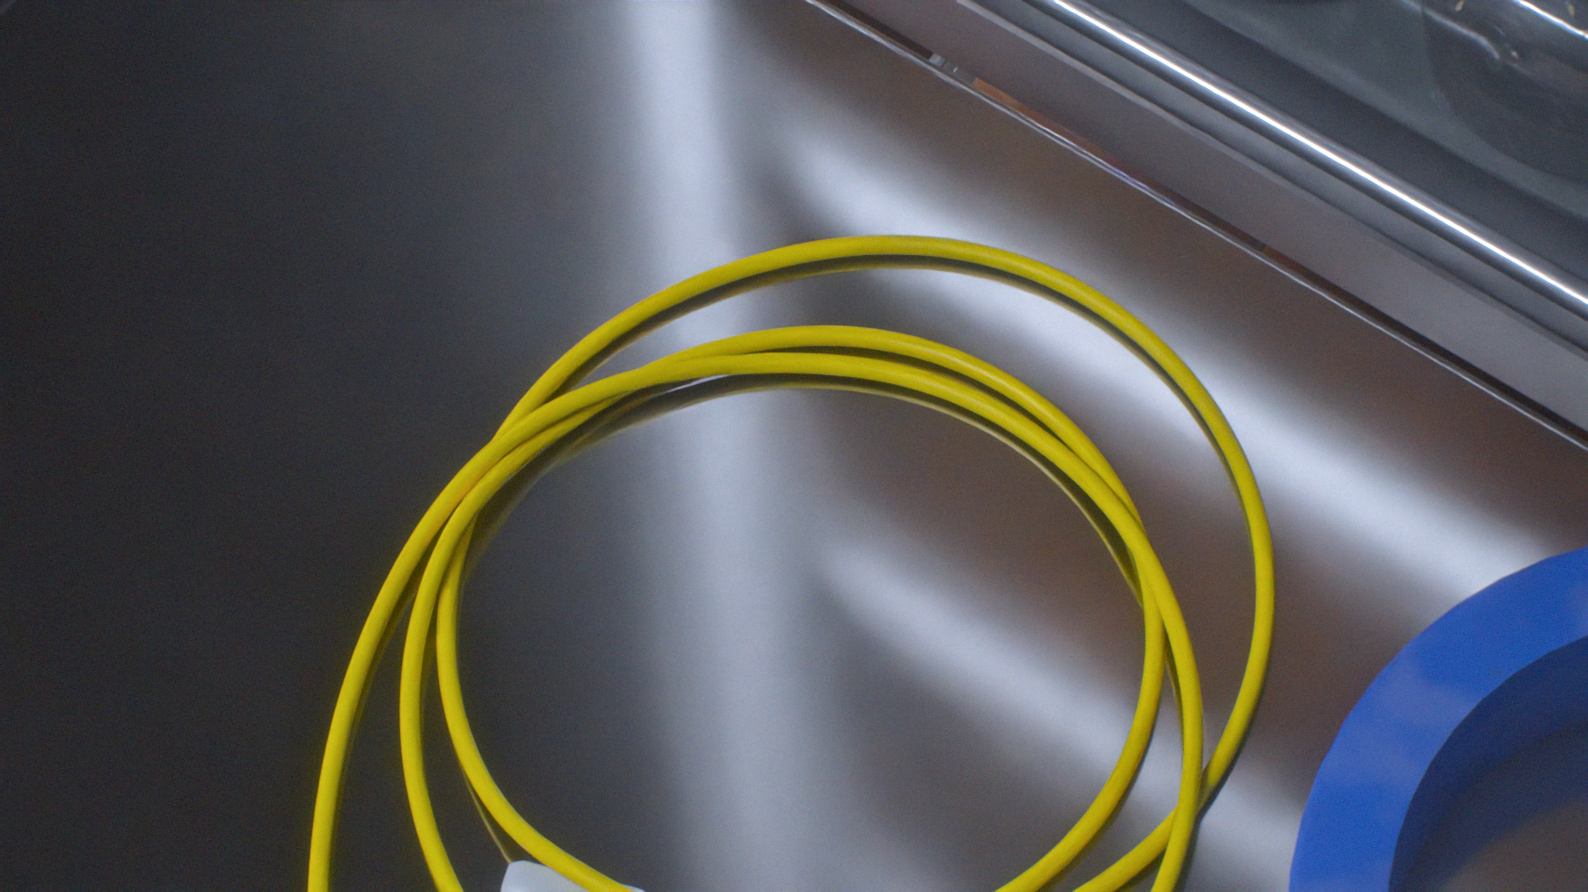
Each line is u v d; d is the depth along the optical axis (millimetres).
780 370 811
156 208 846
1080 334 814
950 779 763
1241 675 771
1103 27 999
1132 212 828
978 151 839
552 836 763
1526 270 954
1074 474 792
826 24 859
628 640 784
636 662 781
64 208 847
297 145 852
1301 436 798
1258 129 984
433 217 839
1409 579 779
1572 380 950
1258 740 763
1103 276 821
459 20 866
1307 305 814
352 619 790
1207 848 752
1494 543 782
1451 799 750
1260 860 750
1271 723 765
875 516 795
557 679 780
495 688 780
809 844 758
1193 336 812
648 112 850
